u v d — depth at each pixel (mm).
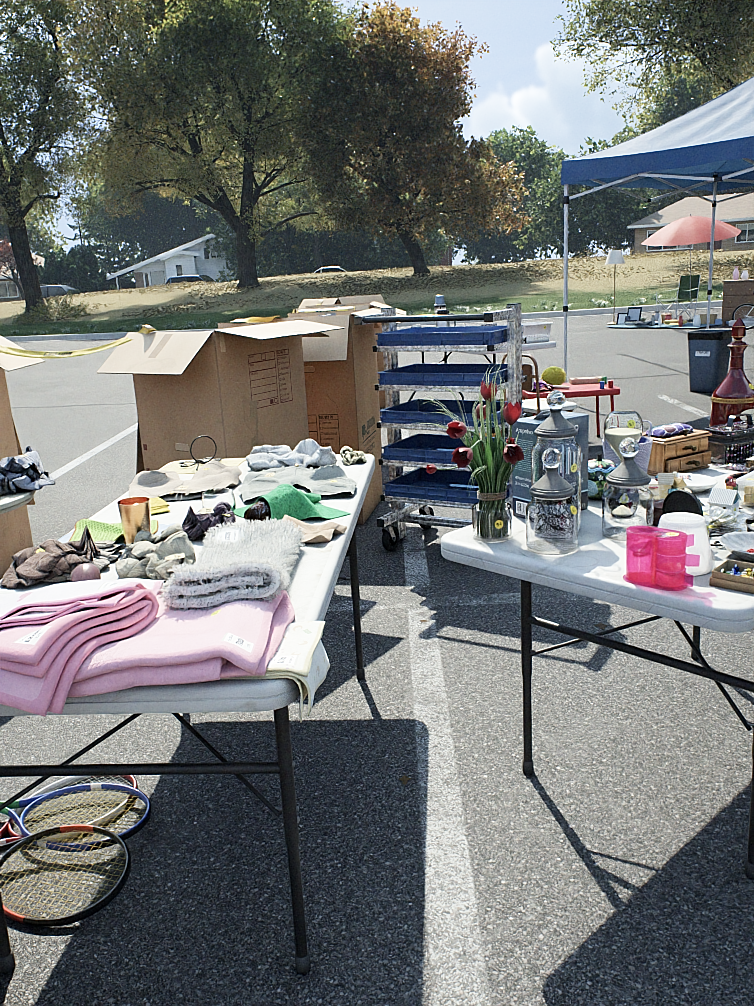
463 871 2024
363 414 4889
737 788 2286
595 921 1851
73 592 1557
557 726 2635
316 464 2896
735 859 2020
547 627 2232
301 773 2458
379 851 2109
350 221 33533
